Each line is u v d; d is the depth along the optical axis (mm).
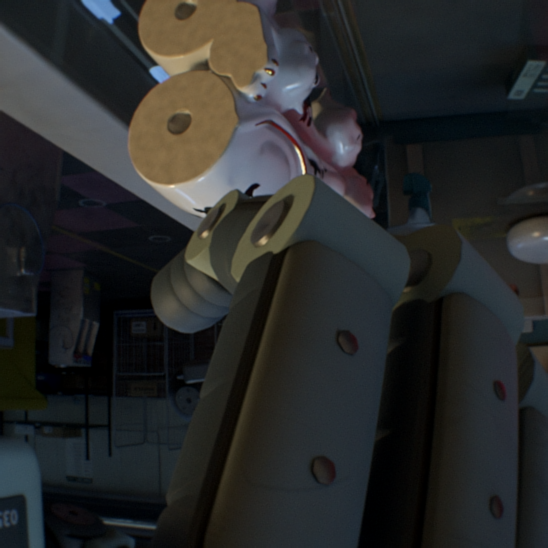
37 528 599
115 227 4008
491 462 51
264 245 59
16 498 572
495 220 455
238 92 150
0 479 556
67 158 2792
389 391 58
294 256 54
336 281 53
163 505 7275
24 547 568
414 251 69
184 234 4234
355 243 58
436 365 57
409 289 67
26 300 1870
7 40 202
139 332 7178
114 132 289
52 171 2039
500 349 61
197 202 158
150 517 7284
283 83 162
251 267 57
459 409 53
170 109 156
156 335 7130
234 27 153
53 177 2041
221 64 152
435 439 51
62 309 5272
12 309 1808
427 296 64
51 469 7851
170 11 163
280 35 162
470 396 54
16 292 1833
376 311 54
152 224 3964
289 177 173
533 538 57
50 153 2035
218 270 75
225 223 75
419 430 53
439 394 54
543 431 67
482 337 59
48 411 8029
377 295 56
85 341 5655
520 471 63
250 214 69
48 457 7897
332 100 244
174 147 152
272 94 162
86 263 5083
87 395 7006
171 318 89
